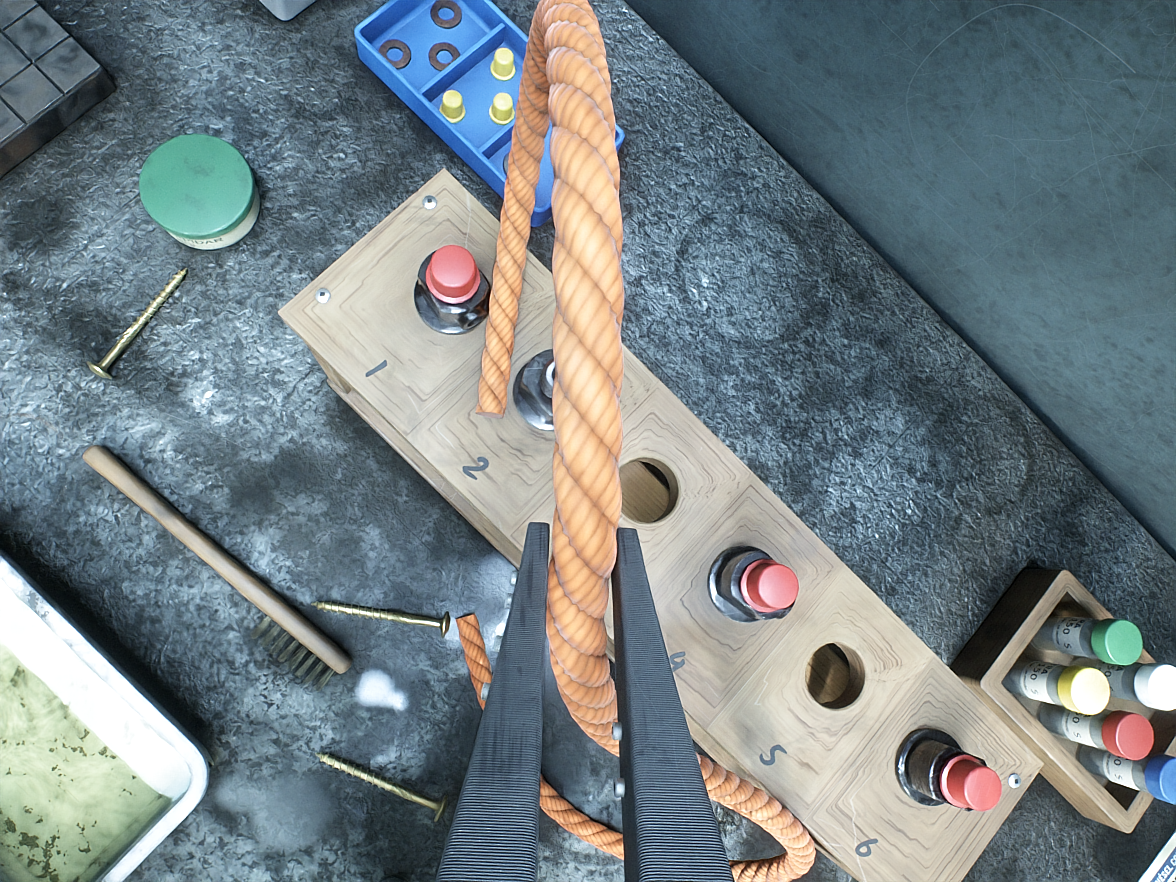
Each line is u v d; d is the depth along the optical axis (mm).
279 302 431
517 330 318
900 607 469
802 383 477
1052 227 404
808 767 314
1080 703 402
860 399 483
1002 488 491
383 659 415
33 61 405
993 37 351
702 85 494
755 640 317
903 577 472
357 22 460
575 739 426
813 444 473
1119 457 493
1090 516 500
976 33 356
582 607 139
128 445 407
